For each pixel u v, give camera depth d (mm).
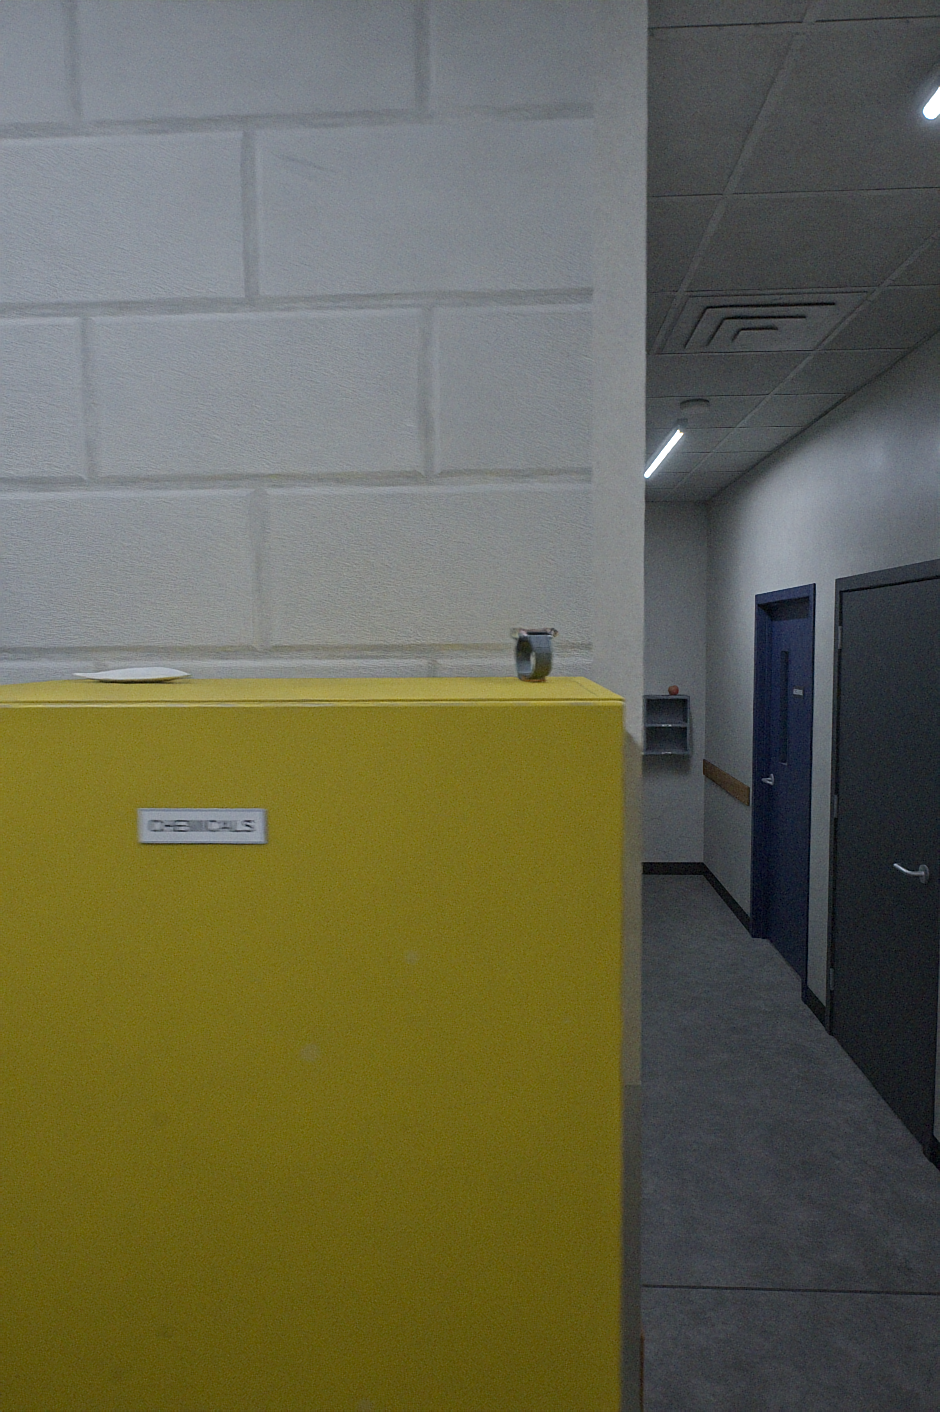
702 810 7074
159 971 675
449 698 669
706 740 6971
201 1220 689
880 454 3622
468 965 663
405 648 1078
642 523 1053
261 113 1039
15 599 1097
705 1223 2861
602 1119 667
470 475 1059
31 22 1044
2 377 1077
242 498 1074
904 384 3396
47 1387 705
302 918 667
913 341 3229
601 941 657
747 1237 2792
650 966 5121
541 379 1046
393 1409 693
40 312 1069
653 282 2679
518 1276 679
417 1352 688
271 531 1075
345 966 668
